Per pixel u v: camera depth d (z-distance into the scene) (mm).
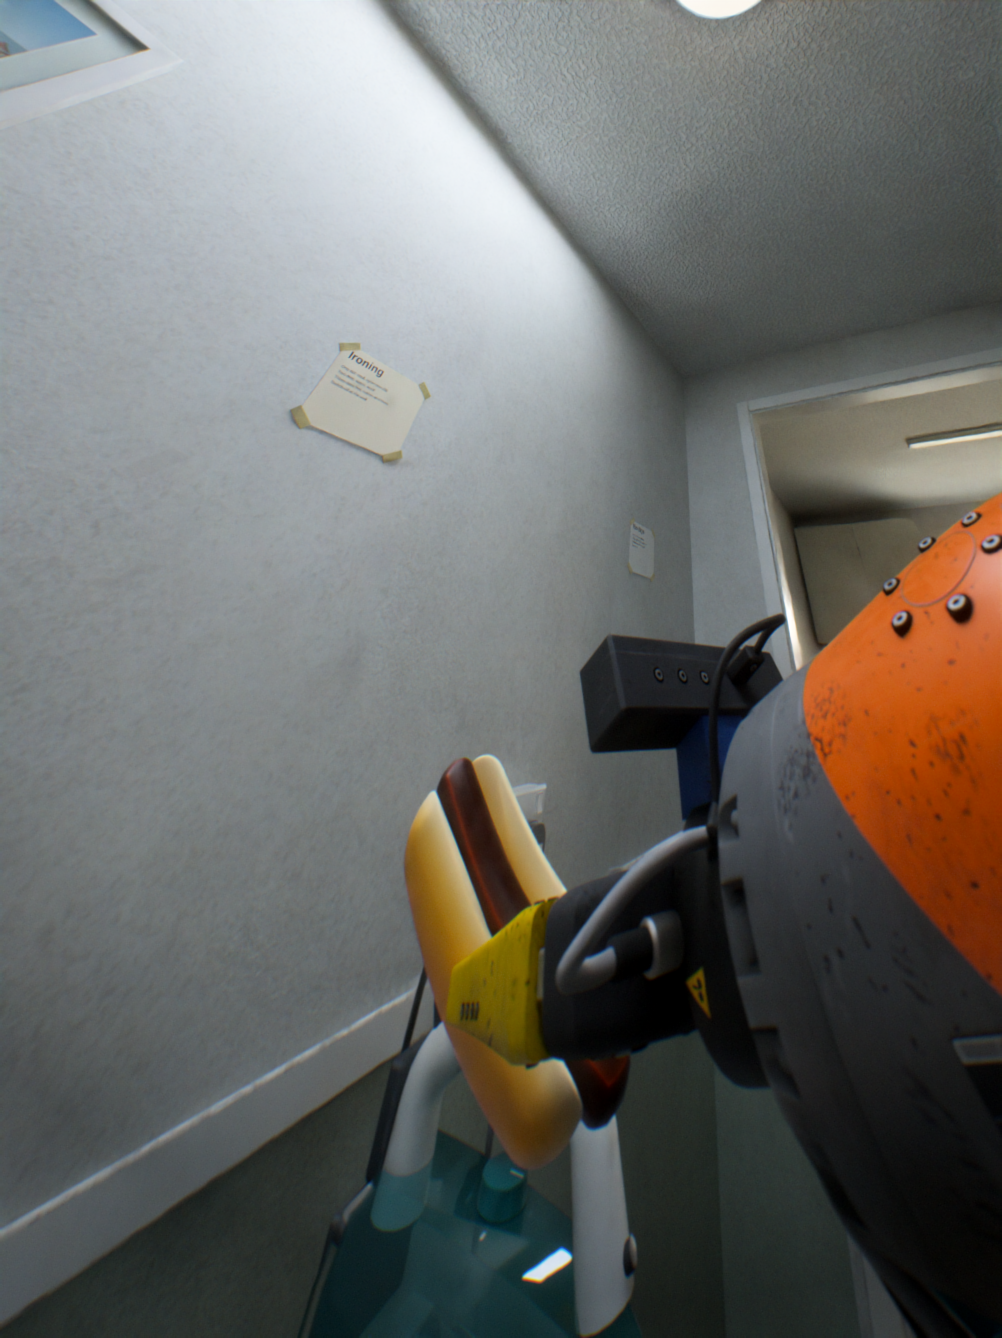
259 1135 323
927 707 99
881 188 1170
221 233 484
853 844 100
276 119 582
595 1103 161
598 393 1165
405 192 753
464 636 601
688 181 1167
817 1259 644
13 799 281
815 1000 96
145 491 374
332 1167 354
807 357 1697
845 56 926
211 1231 298
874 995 89
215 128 511
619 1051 126
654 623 1066
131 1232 270
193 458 407
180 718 353
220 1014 328
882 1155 84
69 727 307
